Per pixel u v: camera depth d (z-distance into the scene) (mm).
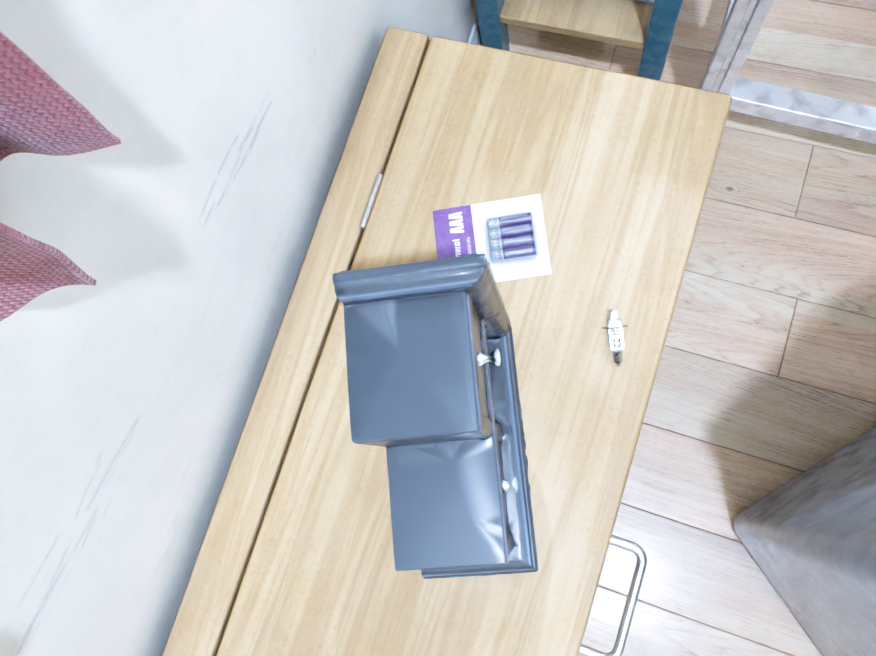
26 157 392
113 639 624
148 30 454
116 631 625
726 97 702
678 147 700
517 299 697
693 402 1097
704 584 1043
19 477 456
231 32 540
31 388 444
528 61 746
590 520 644
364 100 769
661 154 702
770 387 1082
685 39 1218
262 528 694
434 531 552
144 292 527
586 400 666
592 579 634
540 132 728
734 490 1062
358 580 668
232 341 679
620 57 1231
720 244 1138
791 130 1156
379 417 481
